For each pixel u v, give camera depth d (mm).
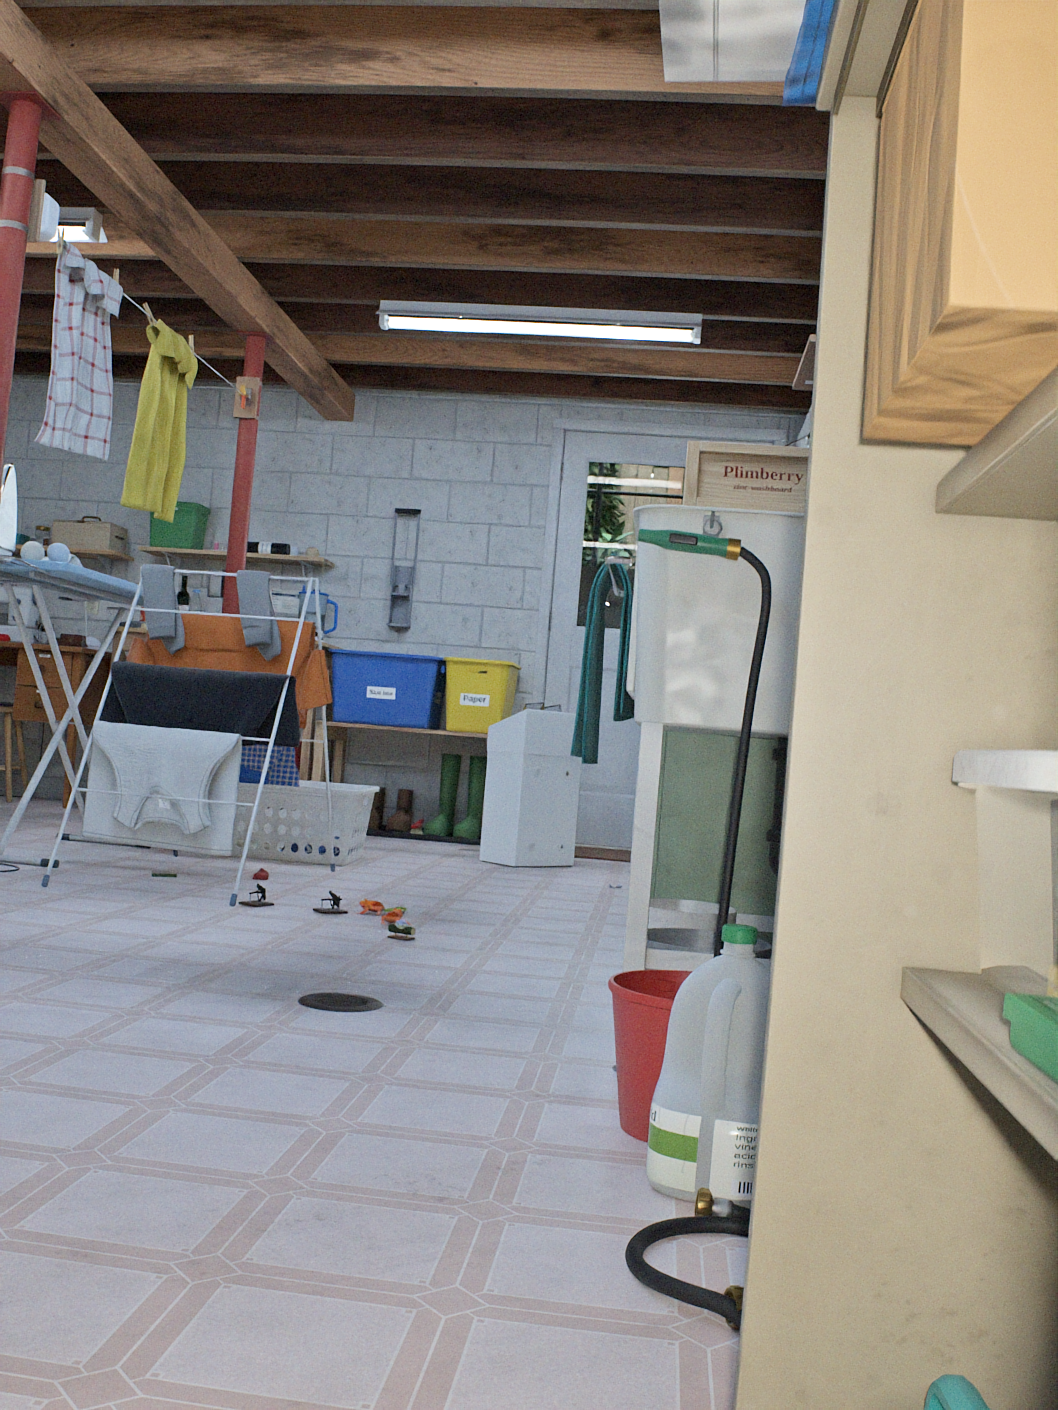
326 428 6238
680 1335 1057
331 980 2438
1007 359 503
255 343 4902
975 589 730
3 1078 1621
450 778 5909
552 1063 1942
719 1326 1079
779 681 1904
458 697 5713
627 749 6045
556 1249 1223
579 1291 1130
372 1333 1018
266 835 4419
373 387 6088
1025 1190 716
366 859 4712
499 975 2630
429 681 5744
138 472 3995
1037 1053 486
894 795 731
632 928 1920
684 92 3101
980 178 449
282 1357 965
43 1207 1214
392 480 6198
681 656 1919
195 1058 1802
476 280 4796
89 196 4109
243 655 3840
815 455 741
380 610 6182
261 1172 1367
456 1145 1515
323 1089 1703
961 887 725
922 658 731
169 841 3561
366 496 6208
